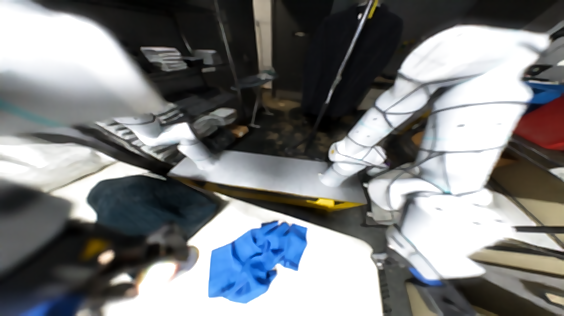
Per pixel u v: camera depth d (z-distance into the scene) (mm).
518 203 597
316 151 1857
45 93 91
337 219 1146
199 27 1152
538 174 588
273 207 1204
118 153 973
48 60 85
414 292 781
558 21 1012
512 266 737
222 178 798
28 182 504
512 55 193
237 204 570
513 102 193
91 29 97
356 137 417
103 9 692
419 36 1989
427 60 215
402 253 264
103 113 121
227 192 1161
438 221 195
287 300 364
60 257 85
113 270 115
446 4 1695
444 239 197
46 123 107
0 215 67
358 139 416
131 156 1037
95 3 660
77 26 94
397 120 321
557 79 3820
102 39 99
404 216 247
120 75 108
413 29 1949
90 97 105
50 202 87
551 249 498
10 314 73
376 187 323
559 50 3402
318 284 391
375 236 1056
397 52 2096
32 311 78
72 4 613
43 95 91
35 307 79
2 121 91
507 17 1227
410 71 241
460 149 238
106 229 116
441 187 275
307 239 480
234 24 1472
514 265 707
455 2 1664
